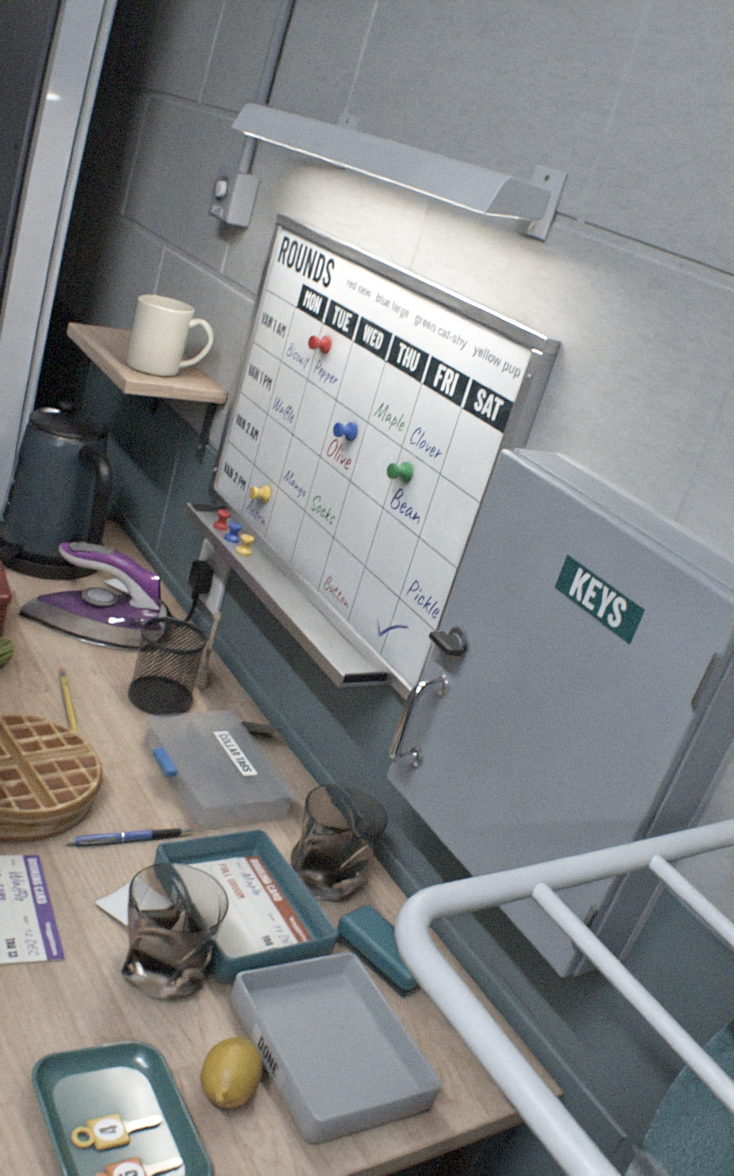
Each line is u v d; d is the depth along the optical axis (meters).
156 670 1.266
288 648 1.328
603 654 0.793
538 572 0.851
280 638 1.344
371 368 1.156
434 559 1.064
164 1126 0.764
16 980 0.855
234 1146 0.770
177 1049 0.841
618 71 0.875
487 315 0.991
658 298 0.846
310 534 1.258
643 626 0.761
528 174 0.971
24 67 1.524
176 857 1.043
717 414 0.800
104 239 1.889
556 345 0.936
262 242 1.394
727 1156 0.603
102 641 1.398
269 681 1.367
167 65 1.677
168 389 1.411
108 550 1.383
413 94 1.119
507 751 0.880
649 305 0.854
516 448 0.899
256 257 1.407
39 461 1.478
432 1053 0.916
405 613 1.103
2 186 1.591
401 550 1.110
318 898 1.069
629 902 0.814
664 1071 0.829
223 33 1.507
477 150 1.031
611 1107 0.878
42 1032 0.815
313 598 1.243
